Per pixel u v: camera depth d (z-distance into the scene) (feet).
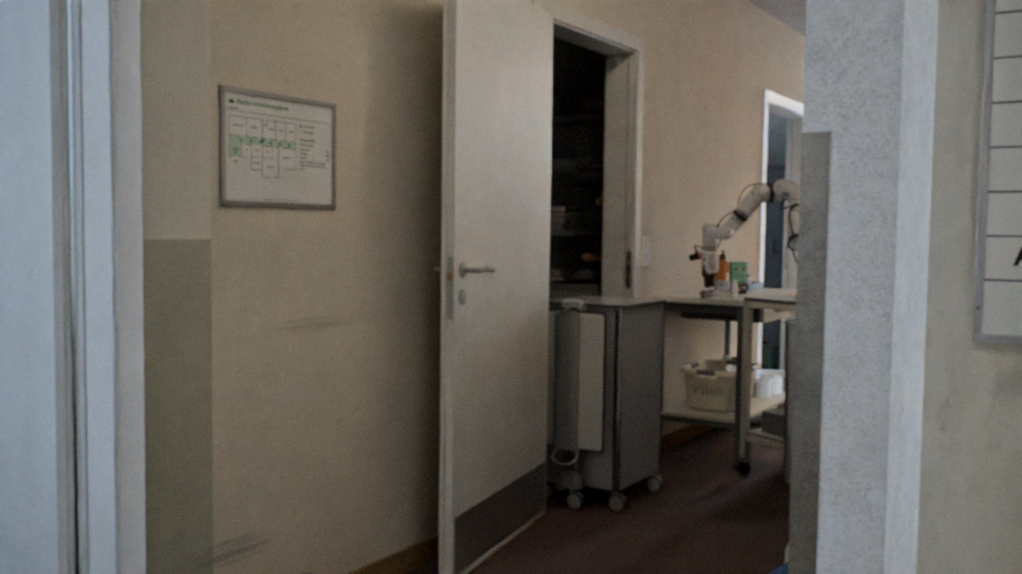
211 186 8.380
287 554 9.349
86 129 7.686
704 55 17.885
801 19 21.427
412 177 10.732
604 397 12.958
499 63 11.136
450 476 10.361
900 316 5.085
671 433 17.259
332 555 9.893
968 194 5.602
